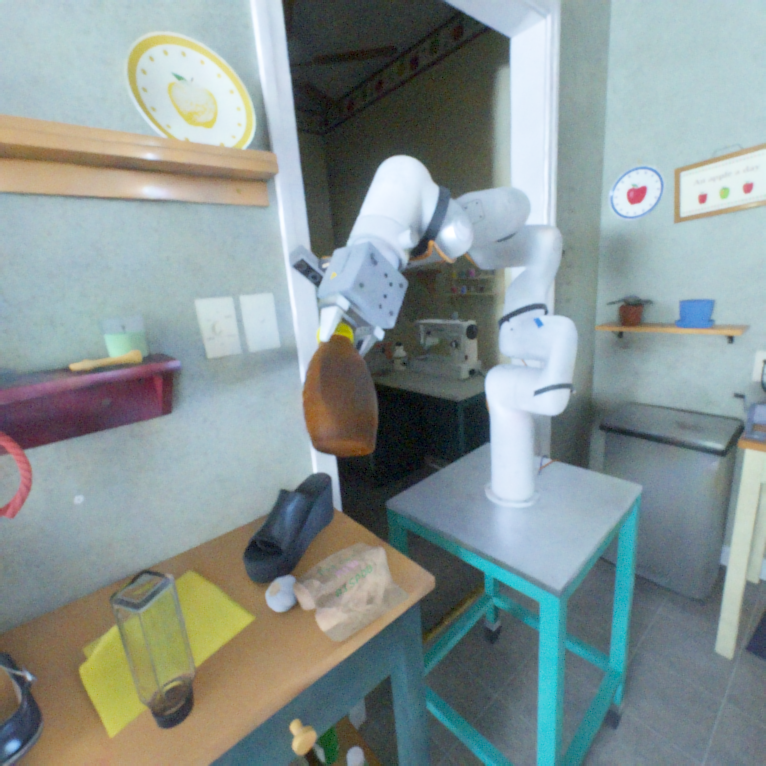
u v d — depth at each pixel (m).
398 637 0.636
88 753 0.439
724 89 1.363
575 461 1.916
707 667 1.244
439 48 2.001
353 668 0.580
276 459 0.884
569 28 1.389
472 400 1.873
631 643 1.342
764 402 1.458
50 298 0.602
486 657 1.336
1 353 0.576
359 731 1.147
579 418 1.879
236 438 0.819
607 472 1.634
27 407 0.587
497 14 1.250
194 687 0.503
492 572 0.753
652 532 1.542
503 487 0.902
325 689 0.550
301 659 0.529
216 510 0.812
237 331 0.786
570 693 1.202
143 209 0.663
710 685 1.191
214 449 0.793
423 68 2.099
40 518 0.630
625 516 0.873
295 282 0.837
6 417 0.574
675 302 1.600
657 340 1.676
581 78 1.484
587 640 1.366
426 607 1.559
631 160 1.610
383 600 0.610
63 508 0.648
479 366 2.064
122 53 0.618
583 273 1.706
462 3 1.186
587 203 1.644
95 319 0.641
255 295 0.799
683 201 1.503
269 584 0.669
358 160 2.644
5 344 0.577
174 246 0.699
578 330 1.748
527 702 1.187
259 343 0.817
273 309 0.827
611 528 0.806
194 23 0.673
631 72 1.549
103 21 0.598
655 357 1.696
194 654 0.548
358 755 0.813
